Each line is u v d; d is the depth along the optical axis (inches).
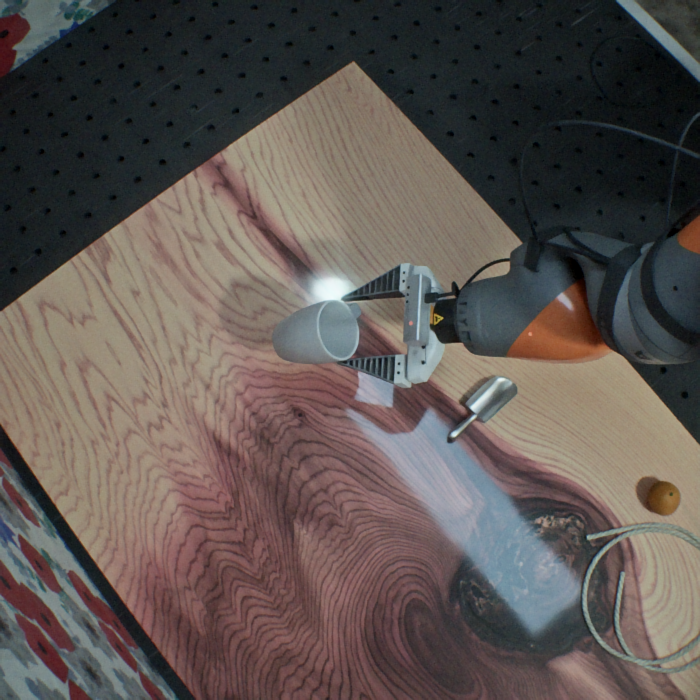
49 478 56.97
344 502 56.57
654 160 63.02
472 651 54.05
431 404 58.22
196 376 58.77
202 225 61.59
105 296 60.26
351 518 56.30
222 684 53.55
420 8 66.45
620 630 54.28
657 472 56.94
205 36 65.97
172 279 60.56
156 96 64.50
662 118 63.95
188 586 55.17
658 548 55.63
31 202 62.32
